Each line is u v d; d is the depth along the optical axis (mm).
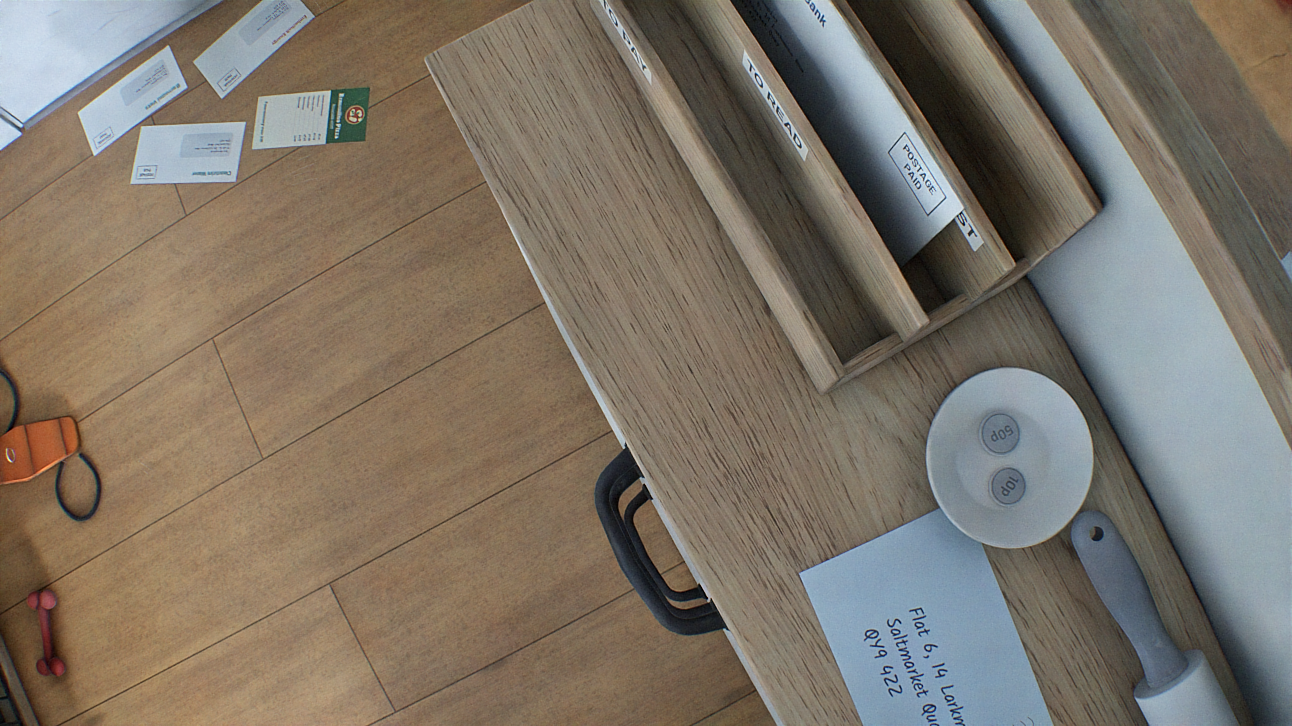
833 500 618
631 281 644
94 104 1691
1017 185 562
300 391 1591
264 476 1564
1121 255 523
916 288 631
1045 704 591
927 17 557
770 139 629
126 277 1628
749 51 578
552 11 680
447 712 1496
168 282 1626
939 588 606
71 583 1526
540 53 674
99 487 1550
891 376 632
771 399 630
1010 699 592
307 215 1647
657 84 613
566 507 1557
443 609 1527
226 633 1515
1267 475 471
